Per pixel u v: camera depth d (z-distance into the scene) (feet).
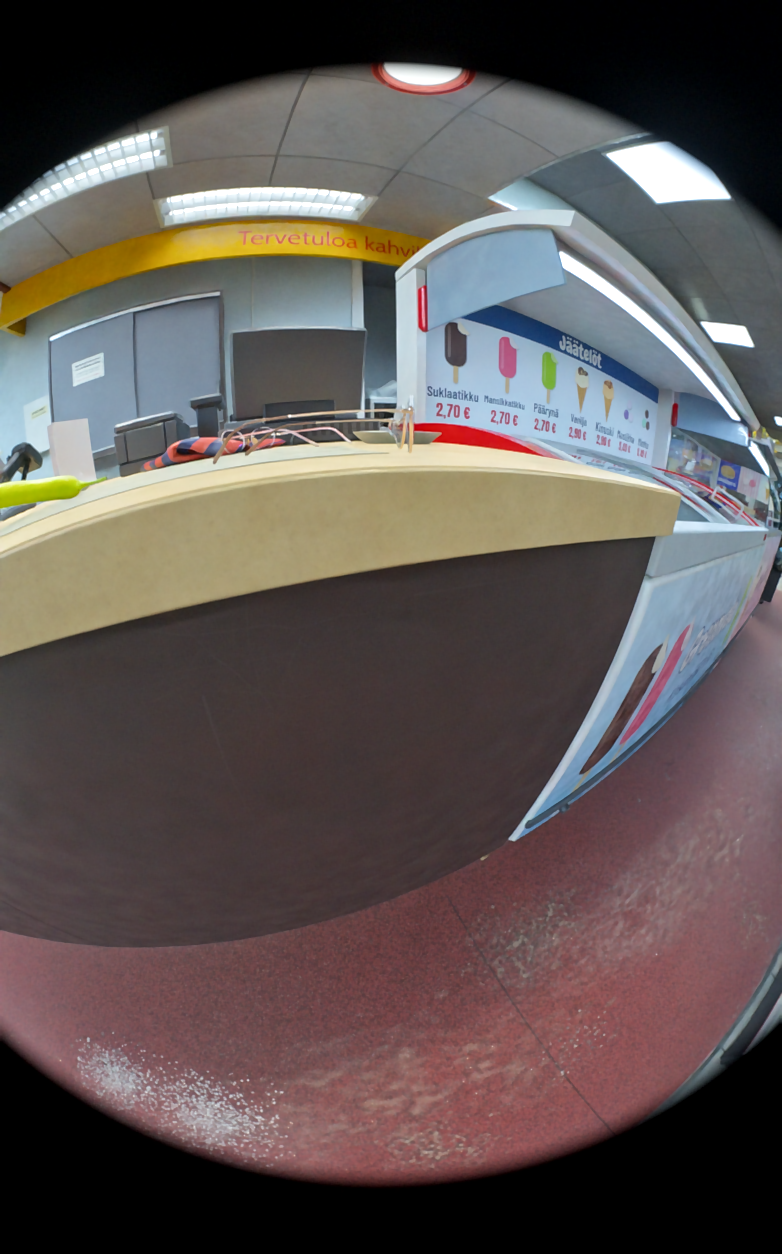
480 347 2.356
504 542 0.540
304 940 1.812
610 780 2.932
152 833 0.655
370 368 8.303
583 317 1.968
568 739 1.367
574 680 1.058
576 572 0.759
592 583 0.815
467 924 1.919
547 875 2.189
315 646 0.570
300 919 1.483
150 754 0.540
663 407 3.406
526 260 0.910
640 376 3.089
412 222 3.450
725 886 1.430
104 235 1.589
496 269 1.093
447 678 0.751
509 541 0.544
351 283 5.042
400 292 1.883
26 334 2.468
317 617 0.543
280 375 1.798
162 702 0.500
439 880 2.285
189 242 2.721
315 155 1.362
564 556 0.711
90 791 0.517
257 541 0.388
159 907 0.906
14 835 0.460
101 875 0.676
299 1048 0.989
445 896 2.154
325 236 3.574
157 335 3.662
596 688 1.204
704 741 3.071
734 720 3.226
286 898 1.186
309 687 0.610
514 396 2.736
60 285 1.935
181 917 1.021
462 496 0.466
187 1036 0.858
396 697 0.716
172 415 1.728
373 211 3.078
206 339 4.117
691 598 1.374
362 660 0.626
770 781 2.155
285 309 4.997
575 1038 0.835
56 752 0.441
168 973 1.310
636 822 2.428
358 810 0.921
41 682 0.378
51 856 0.552
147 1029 0.777
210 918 1.108
